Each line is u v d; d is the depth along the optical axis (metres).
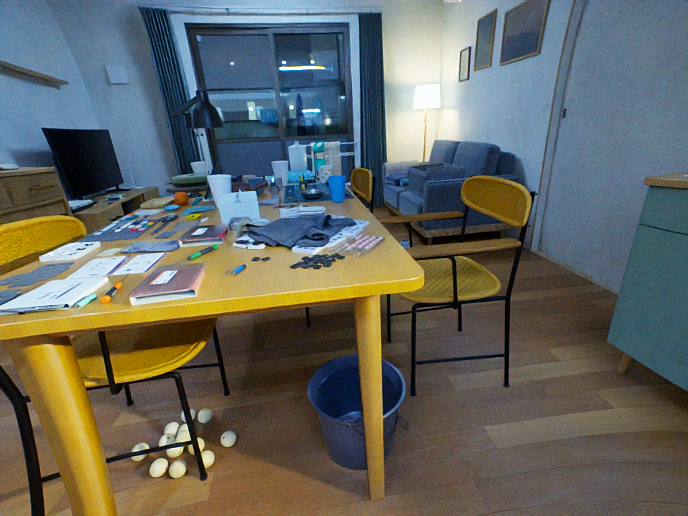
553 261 2.587
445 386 1.438
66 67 3.504
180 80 3.697
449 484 1.059
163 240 1.023
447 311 1.990
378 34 3.839
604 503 1.015
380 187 4.388
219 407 1.391
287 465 1.141
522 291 2.178
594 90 2.179
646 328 1.292
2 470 1.244
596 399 1.347
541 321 1.857
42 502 1.031
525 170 2.787
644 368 1.501
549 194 2.621
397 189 3.499
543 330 1.779
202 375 1.577
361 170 1.924
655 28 1.889
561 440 1.186
